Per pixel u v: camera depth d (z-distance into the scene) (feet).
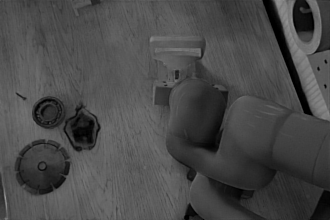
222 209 1.870
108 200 2.886
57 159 2.966
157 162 2.949
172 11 3.274
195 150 1.789
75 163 2.963
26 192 2.916
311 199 2.852
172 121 1.850
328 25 2.027
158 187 2.901
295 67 3.134
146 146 2.983
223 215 1.852
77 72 3.153
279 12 3.170
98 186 2.914
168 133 1.892
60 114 3.020
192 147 1.808
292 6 2.287
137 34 3.227
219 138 2.114
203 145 1.829
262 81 3.095
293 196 2.860
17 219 2.867
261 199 2.860
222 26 3.227
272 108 1.602
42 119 2.996
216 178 1.732
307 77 2.962
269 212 2.835
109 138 3.006
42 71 3.163
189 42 2.726
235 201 1.946
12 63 3.187
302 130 1.489
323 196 1.668
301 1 2.253
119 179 2.923
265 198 2.861
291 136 1.497
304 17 2.330
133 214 2.855
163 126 3.020
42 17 3.288
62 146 2.999
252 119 1.597
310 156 1.445
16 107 3.089
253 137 1.583
